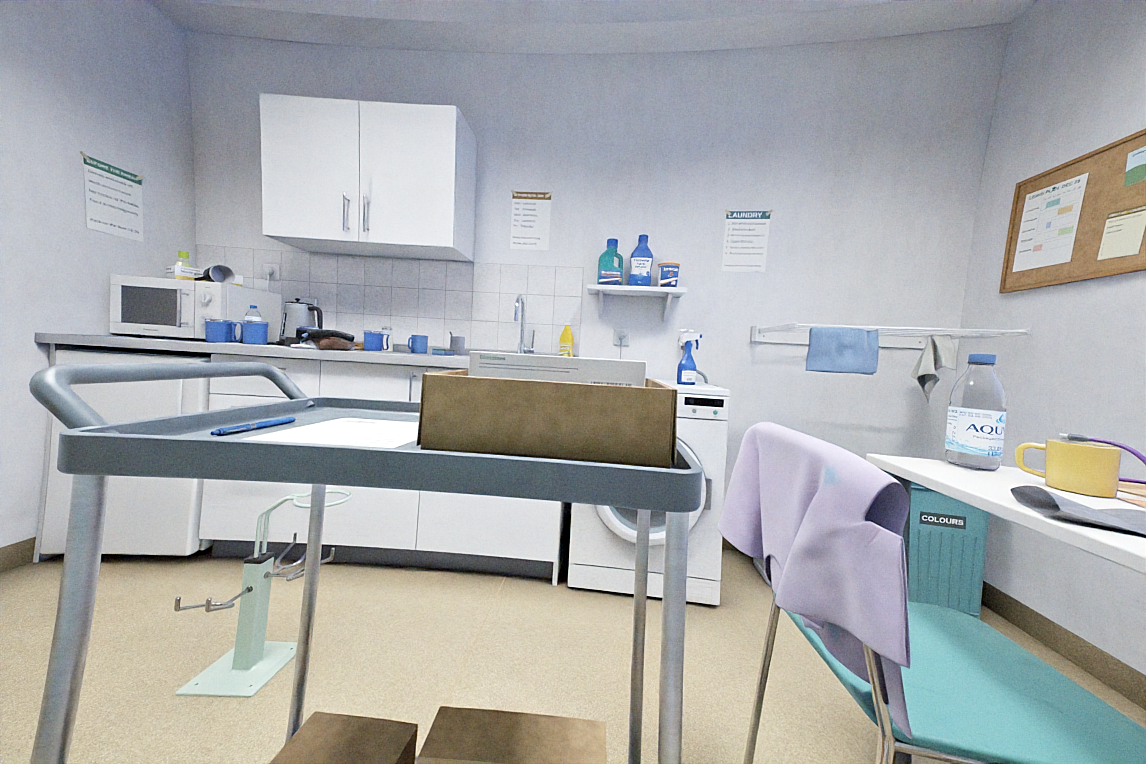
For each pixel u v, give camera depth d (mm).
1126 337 1647
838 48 2292
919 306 2282
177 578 1915
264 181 2221
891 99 2275
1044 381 1878
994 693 816
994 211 2160
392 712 1257
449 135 2136
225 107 2577
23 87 1986
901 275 2285
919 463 1140
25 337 1986
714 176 2352
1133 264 1639
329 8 2306
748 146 2334
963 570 1939
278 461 527
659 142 2373
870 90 2282
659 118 2371
